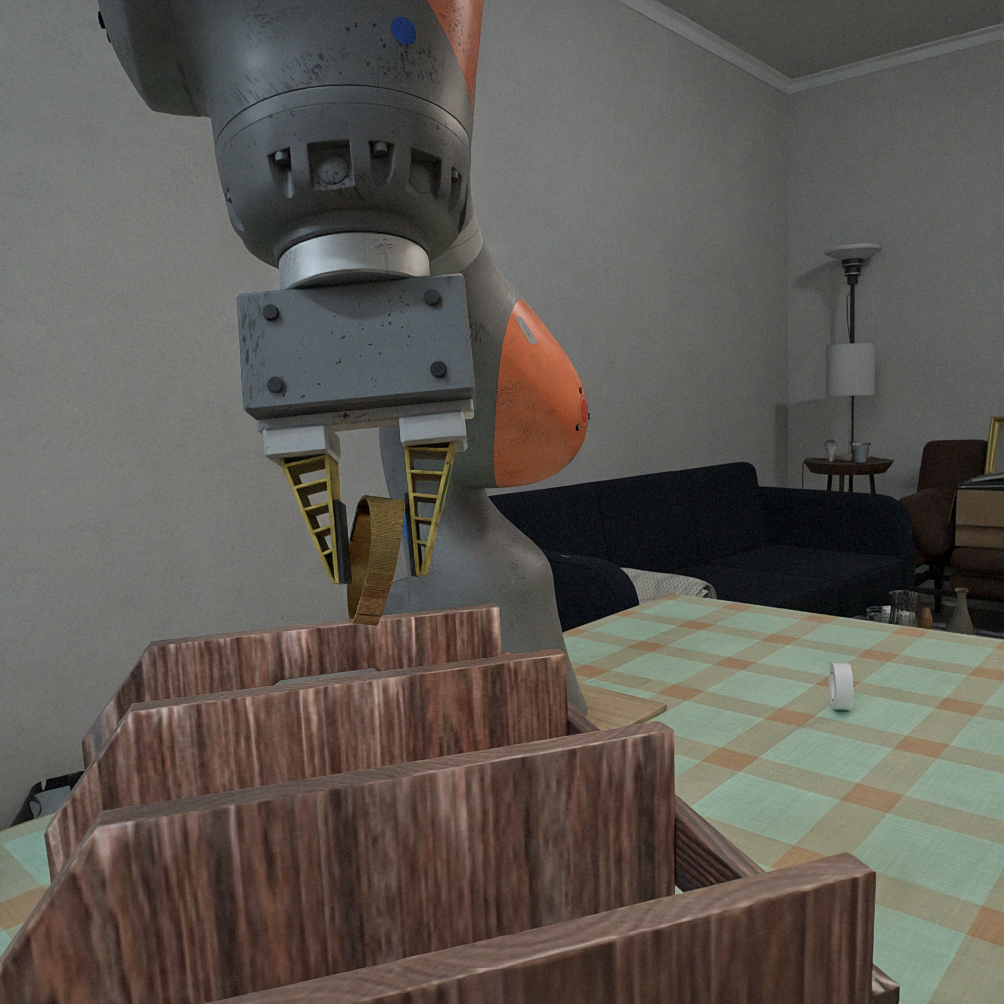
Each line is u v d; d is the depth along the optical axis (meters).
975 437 4.151
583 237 3.336
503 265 3.011
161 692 0.478
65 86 1.908
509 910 0.316
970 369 4.131
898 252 4.291
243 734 0.386
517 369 0.870
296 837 0.287
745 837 0.741
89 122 1.953
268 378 0.322
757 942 0.216
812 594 2.881
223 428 2.254
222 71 0.318
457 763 0.307
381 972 0.194
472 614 0.531
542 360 0.889
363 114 0.304
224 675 0.488
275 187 0.309
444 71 0.326
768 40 3.978
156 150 2.075
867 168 4.342
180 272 2.141
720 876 0.305
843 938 0.226
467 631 0.531
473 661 0.426
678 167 3.815
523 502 2.848
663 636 1.370
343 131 0.303
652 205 3.678
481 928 0.313
